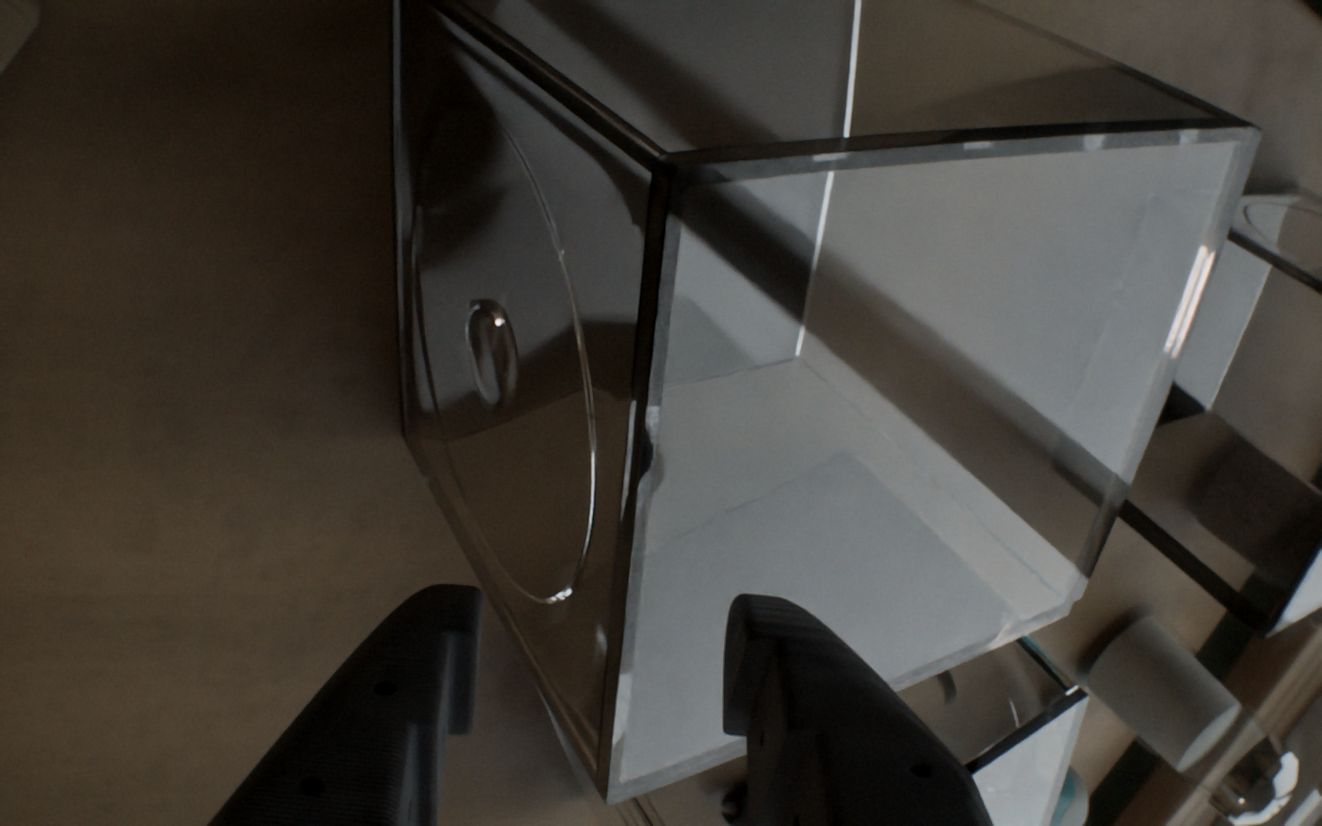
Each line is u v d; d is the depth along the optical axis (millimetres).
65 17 111
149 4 116
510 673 215
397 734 66
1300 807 510
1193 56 216
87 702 166
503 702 220
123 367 139
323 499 169
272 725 191
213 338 144
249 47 125
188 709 178
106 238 129
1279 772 311
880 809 66
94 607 157
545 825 254
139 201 129
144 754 179
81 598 155
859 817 65
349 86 135
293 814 58
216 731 185
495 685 215
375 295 154
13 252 123
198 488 156
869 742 71
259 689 184
